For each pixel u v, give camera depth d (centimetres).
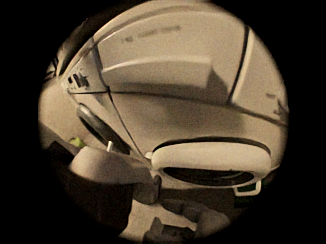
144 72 6.4
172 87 9.1
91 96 18.8
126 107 15.6
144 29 5.3
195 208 7.0
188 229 5.6
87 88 16.2
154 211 36.4
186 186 50.5
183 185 51.5
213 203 35.6
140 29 5.3
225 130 10.6
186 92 8.9
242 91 6.0
